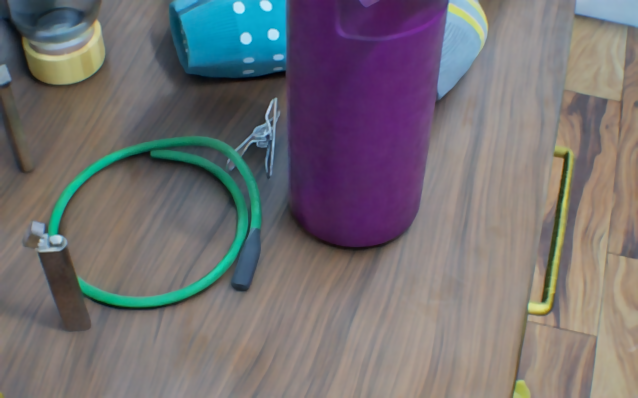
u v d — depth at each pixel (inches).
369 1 15.18
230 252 21.46
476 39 24.09
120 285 21.15
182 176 23.28
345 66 17.59
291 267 21.53
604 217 66.42
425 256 21.76
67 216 22.42
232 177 23.28
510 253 21.84
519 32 27.01
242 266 21.09
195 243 21.94
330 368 19.83
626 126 72.40
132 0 27.80
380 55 17.32
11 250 21.74
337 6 16.61
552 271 27.10
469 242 22.04
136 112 24.72
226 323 20.53
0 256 21.62
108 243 21.91
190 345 20.16
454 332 20.43
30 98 25.06
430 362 19.94
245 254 21.31
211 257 21.69
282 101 25.02
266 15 24.16
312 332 20.41
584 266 63.60
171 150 23.85
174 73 25.71
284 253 21.79
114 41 26.58
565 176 29.52
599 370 58.31
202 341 20.23
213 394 19.40
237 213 22.33
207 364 19.86
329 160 19.69
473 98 25.18
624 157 70.24
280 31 24.31
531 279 21.51
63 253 18.29
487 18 27.40
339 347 20.17
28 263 21.50
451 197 22.92
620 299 61.83
